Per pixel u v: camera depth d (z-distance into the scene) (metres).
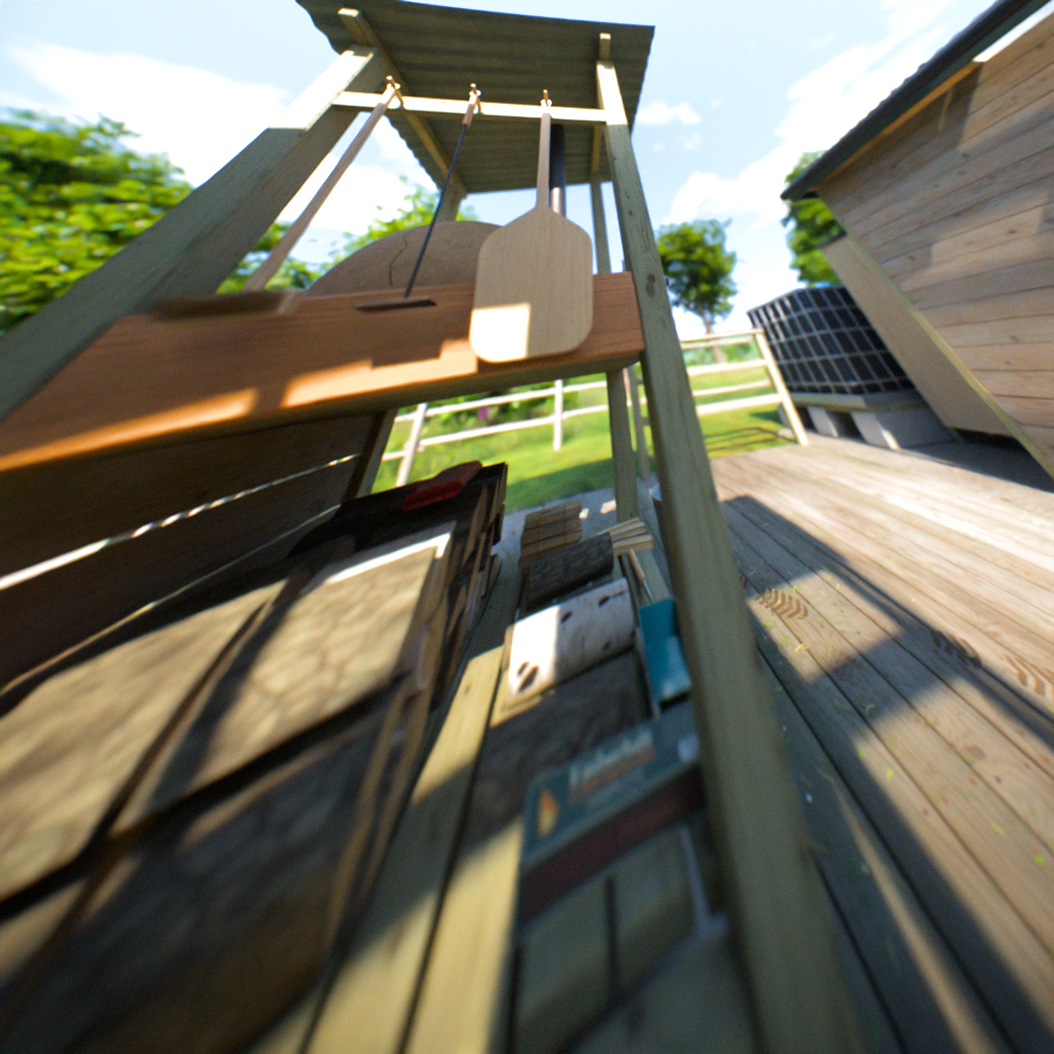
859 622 0.851
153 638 0.483
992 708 0.684
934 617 0.861
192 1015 0.343
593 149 1.853
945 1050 0.430
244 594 0.506
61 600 0.513
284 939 0.355
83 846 0.388
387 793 0.418
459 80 1.348
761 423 3.358
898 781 0.590
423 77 1.302
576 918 0.347
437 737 0.515
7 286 3.815
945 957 0.469
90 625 0.540
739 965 0.333
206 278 0.600
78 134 13.414
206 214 0.620
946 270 1.722
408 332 0.536
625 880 0.358
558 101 1.551
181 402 0.454
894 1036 0.435
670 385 0.540
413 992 0.348
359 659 0.424
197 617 0.493
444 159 1.644
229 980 0.348
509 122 1.595
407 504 0.622
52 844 0.370
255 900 0.359
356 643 0.432
